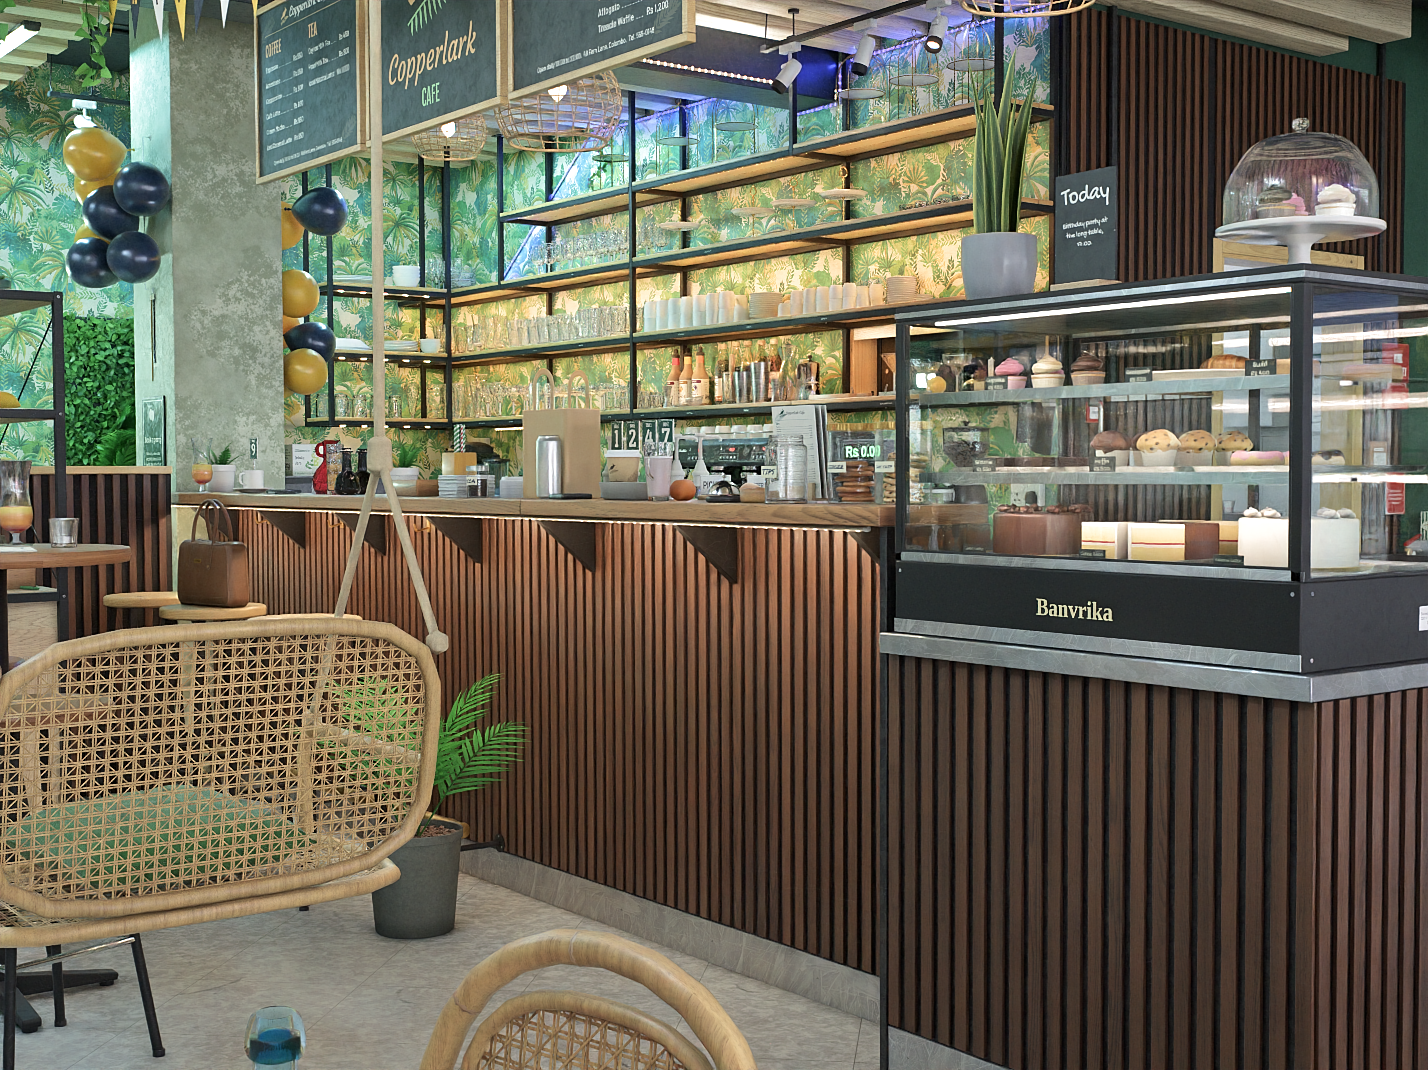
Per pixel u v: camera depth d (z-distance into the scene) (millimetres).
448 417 9559
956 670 3339
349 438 9911
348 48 5262
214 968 4322
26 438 8842
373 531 5672
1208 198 7025
